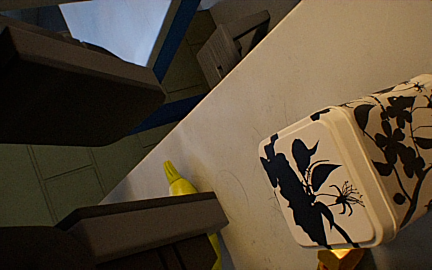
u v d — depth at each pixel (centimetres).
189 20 56.2
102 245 5.1
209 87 191.7
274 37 38.3
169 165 62.8
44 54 6.4
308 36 34.7
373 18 29.1
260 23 168.1
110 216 5.5
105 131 9.1
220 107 49.8
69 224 5.2
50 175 151.2
